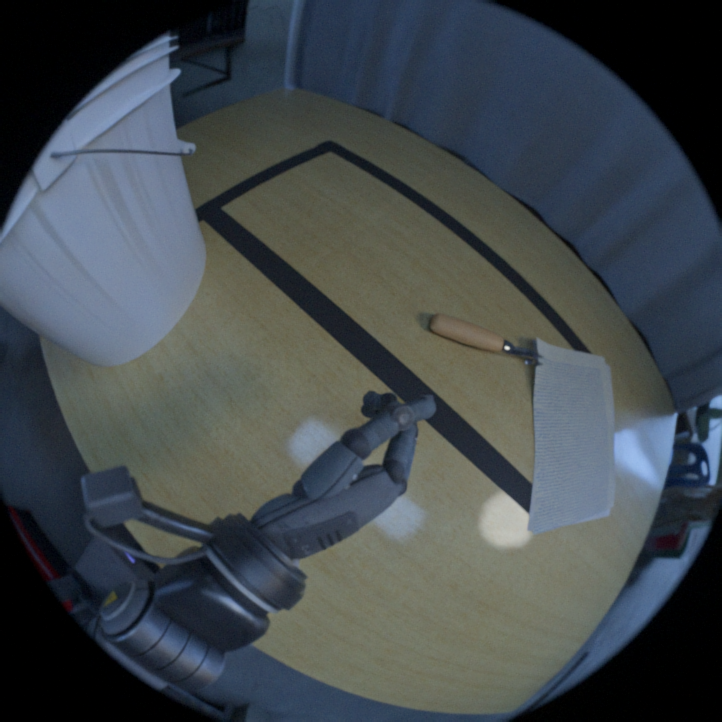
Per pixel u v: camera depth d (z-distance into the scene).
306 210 0.404
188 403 0.292
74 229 0.113
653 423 0.408
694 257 0.237
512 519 0.307
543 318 0.416
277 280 0.357
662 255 0.324
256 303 0.343
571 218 0.461
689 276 0.275
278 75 0.687
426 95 0.447
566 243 0.656
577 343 0.416
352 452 0.148
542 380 0.369
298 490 0.142
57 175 0.062
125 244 0.175
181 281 0.288
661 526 0.848
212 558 0.105
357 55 0.419
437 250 0.417
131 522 0.232
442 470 0.316
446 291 0.394
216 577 0.100
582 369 0.399
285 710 0.555
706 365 0.318
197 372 0.305
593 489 0.336
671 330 0.401
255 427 0.298
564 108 0.276
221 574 0.102
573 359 0.401
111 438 0.258
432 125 0.502
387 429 0.157
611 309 0.474
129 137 0.109
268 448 0.294
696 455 0.510
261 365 0.321
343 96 0.573
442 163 0.512
